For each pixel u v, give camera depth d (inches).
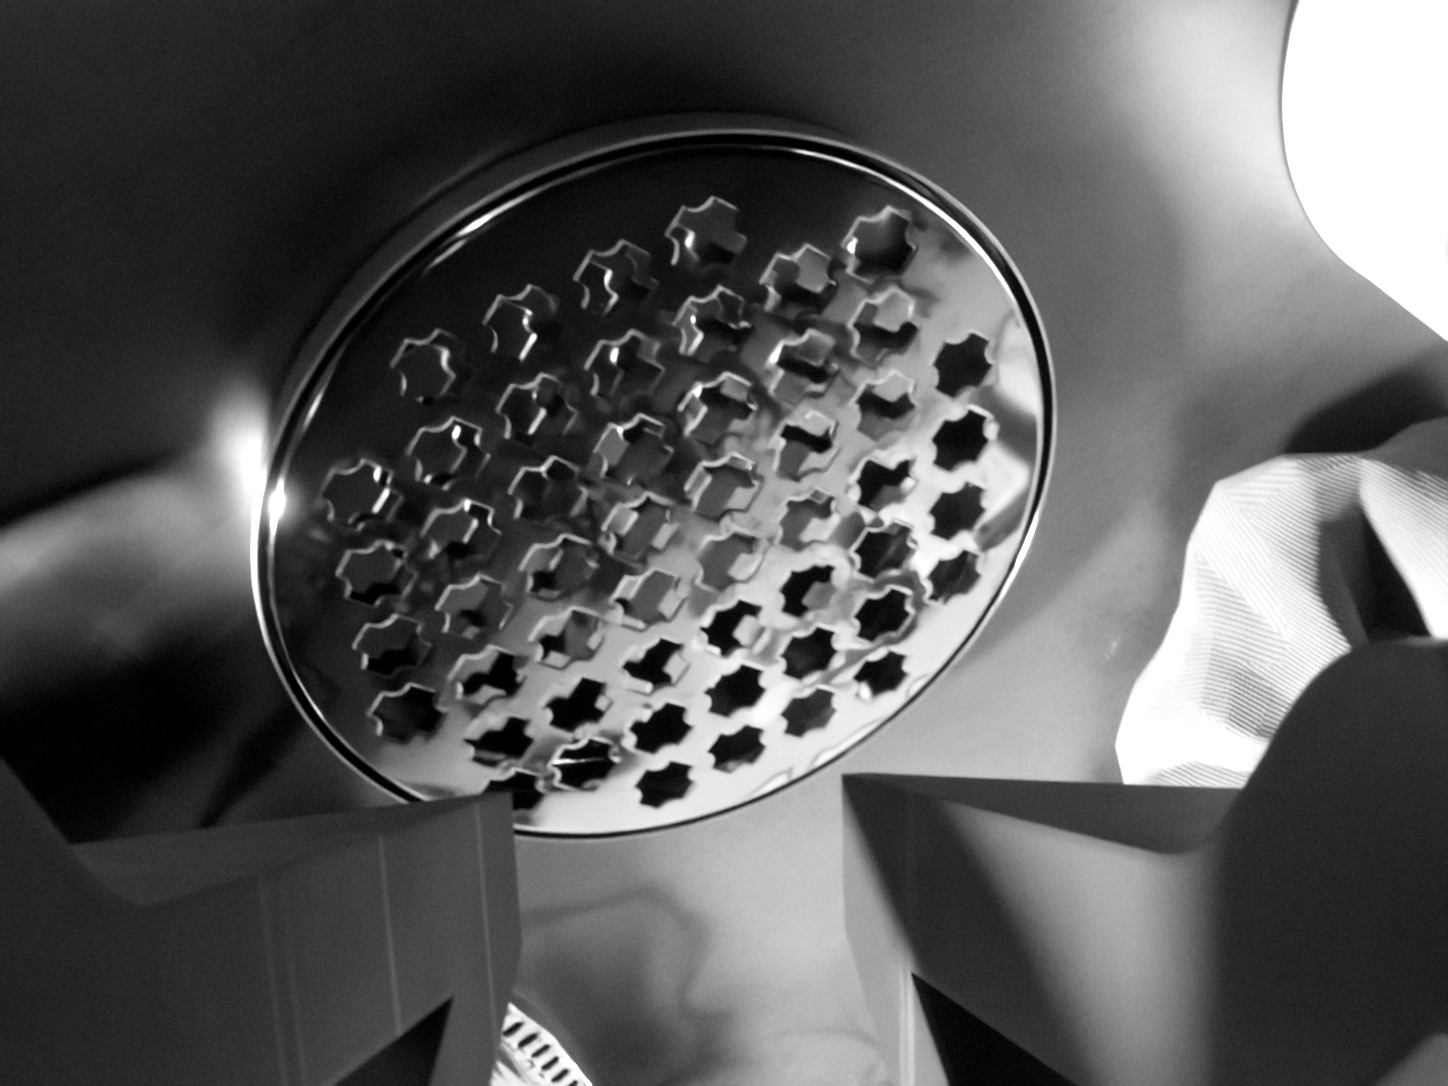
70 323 9.58
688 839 13.80
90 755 11.30
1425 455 13.02
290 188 9.59
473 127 9.77
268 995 2.40
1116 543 13.53
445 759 11.72
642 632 11.60
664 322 10.29
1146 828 2.40
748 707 12.38
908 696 12.95
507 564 10.91
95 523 10.37
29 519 10.19
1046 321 12.01
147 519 10.49
